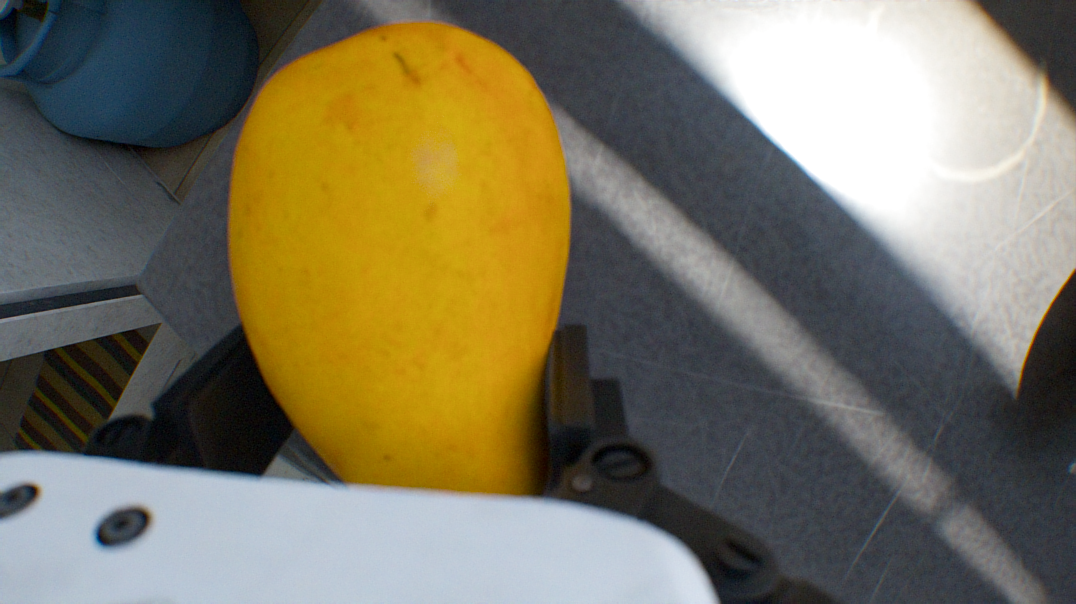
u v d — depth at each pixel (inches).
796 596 2.66
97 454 3.27
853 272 5.42
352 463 4.29
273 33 40.21
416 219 3.53
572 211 5.72
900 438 5.55
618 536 2.07
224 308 6.38
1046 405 5.26
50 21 23.30
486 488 4.29
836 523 5.76
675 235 5.62
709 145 5.46
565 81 5.56
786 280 5.52
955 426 5.45
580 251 5.76
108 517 2.01
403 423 3.97
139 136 33.81
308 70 3.66
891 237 5.32
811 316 5.53
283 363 4.01
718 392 5.76
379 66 3.53
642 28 5.39
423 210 3.53
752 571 2.71
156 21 28.35
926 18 4.96
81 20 26.41
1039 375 5.24
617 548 2.02
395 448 4.07
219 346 4.52
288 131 3.57
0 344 20.85
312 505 2.19
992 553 5.55
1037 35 4.78
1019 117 4.93
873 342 5.48
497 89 3.73
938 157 5.14
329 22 5.79
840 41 5.13
